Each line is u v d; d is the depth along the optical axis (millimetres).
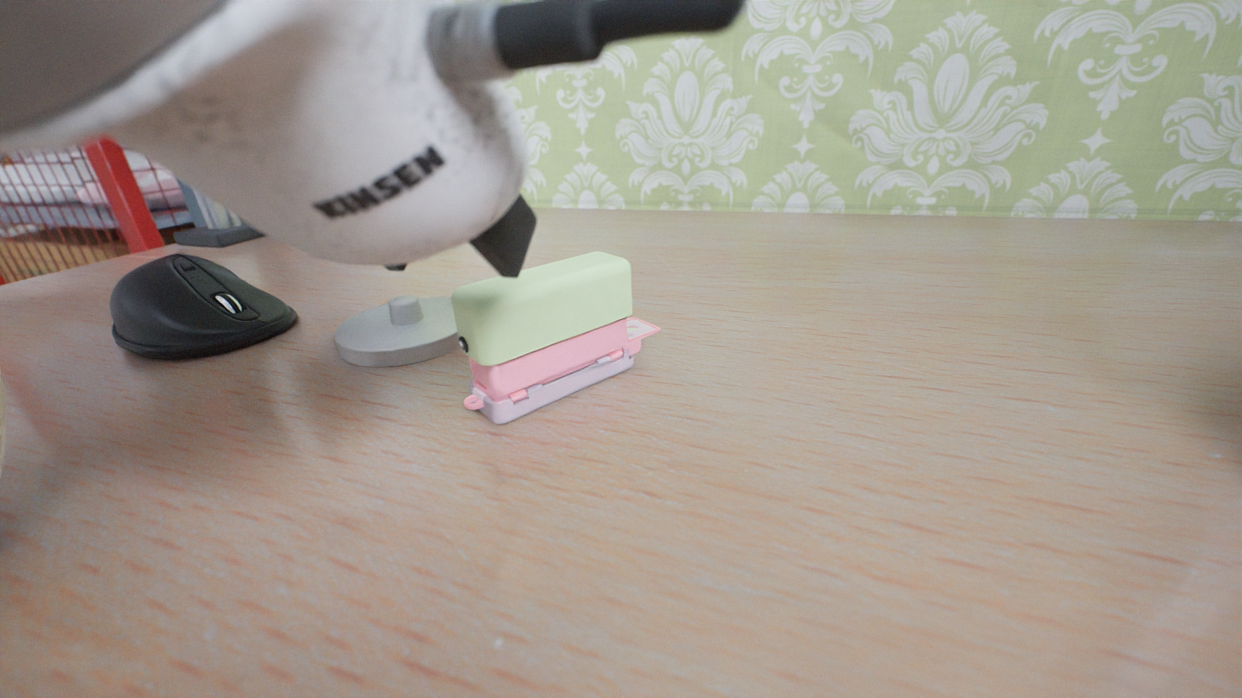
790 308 273
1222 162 381
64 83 55
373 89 74
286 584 126
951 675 100
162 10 53
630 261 366
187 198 1182
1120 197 409
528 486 154
